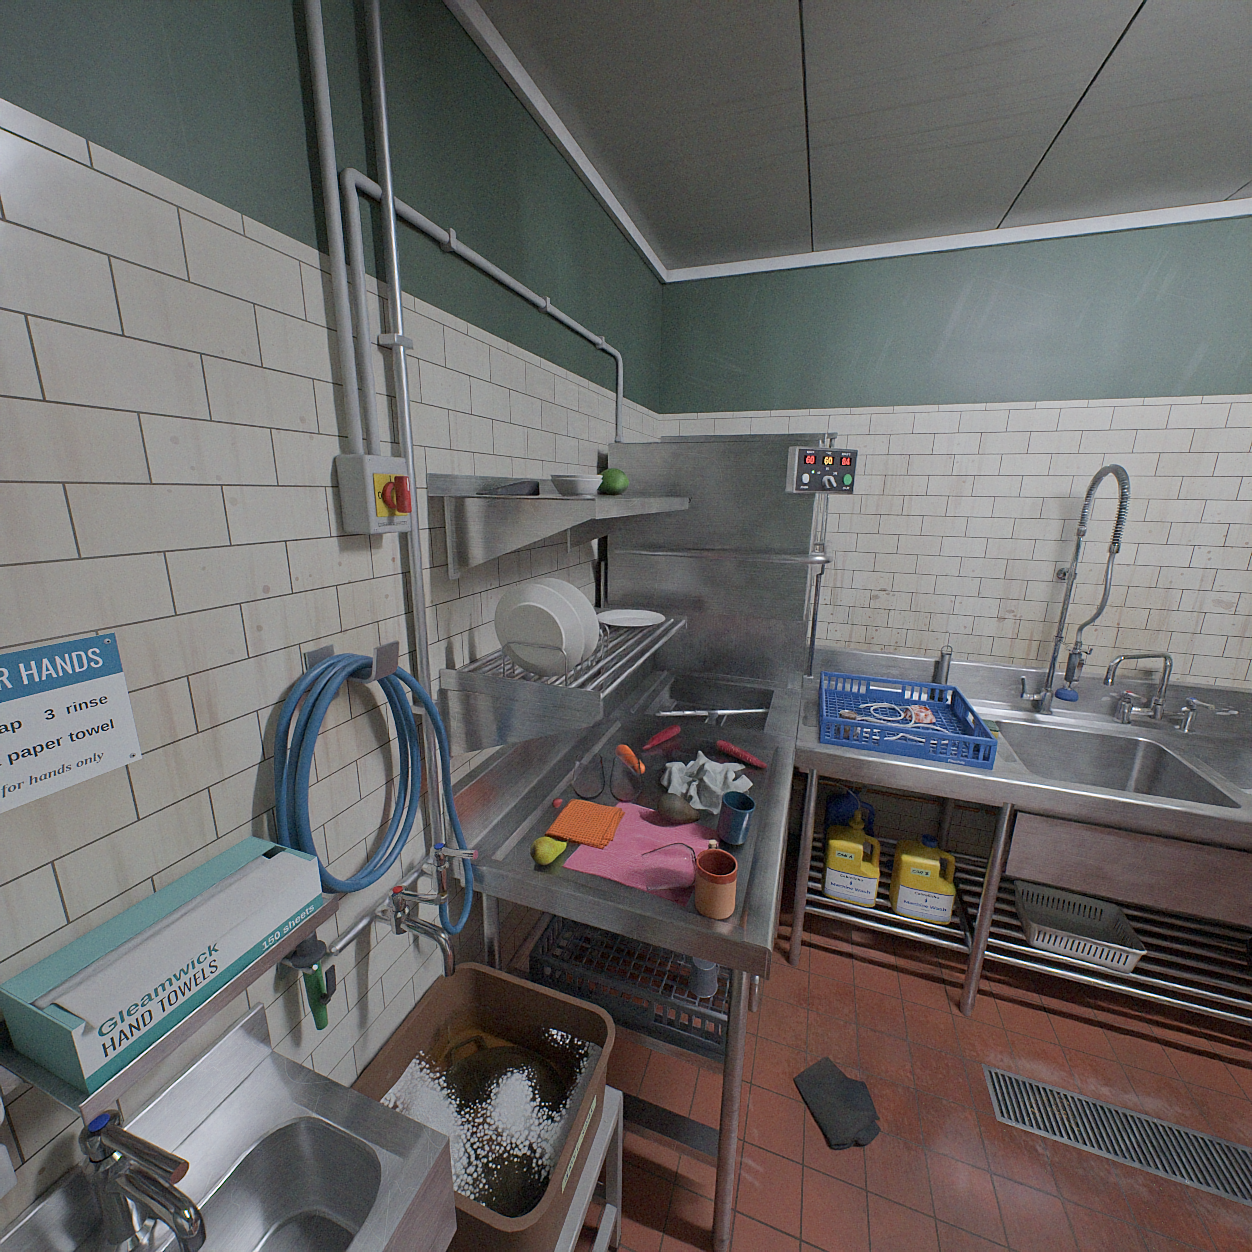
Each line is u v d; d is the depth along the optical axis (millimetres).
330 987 808
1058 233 1749
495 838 1244
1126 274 1734
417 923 923
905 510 2092
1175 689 1901
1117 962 1692
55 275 513
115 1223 578
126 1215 583
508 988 1157
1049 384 1860
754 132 1336
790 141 1368
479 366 1133
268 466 725
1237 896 1430
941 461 2017
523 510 1021
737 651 2338
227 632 694
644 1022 1226
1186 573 1845
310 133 738
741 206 1682
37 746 528
